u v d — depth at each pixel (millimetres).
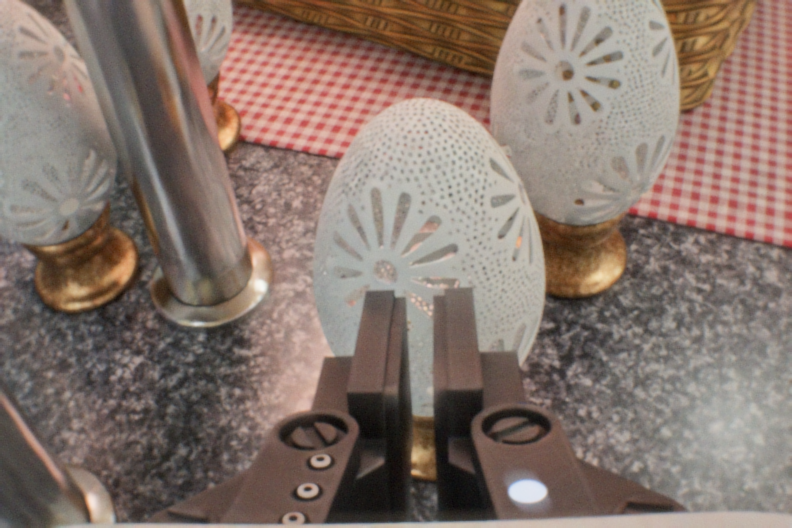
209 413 258
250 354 272
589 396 254
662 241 294
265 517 97
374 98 354
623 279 283
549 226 262
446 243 168
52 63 228
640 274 284
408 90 357
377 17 366
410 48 368
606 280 278
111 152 257
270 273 289
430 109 167
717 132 329
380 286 174
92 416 259
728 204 302
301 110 351
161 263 269
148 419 257
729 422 244
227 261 269
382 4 353
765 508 225
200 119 232
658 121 222
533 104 222
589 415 250
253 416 256
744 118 334
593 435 245
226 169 256
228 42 306
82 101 239
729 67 358
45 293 289
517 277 180
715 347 263
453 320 140
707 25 297
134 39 203
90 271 286
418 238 230
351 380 123
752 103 341
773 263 284
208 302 277
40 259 275
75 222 256
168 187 239
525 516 95
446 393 122
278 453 110
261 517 97
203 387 264
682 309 273
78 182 245
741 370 256
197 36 329
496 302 178
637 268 286
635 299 277
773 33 375
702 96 334
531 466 104
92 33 201
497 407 118
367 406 120
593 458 240
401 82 361
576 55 210
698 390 253
